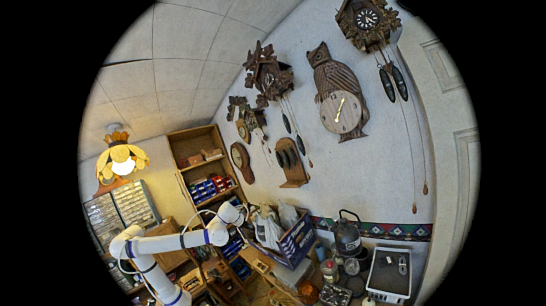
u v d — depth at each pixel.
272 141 0.873
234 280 1.025
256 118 0.791
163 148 1.216
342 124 0.482
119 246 0.307
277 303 0.955
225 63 0.695
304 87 0.582
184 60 0.514
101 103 0.353
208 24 0.378
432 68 0.199
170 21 0.272
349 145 0.535
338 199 0.663
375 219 0.539
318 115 0.588
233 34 0.495
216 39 0.483
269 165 0.988
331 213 0.726
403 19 0.204
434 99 0.220
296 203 0.919
